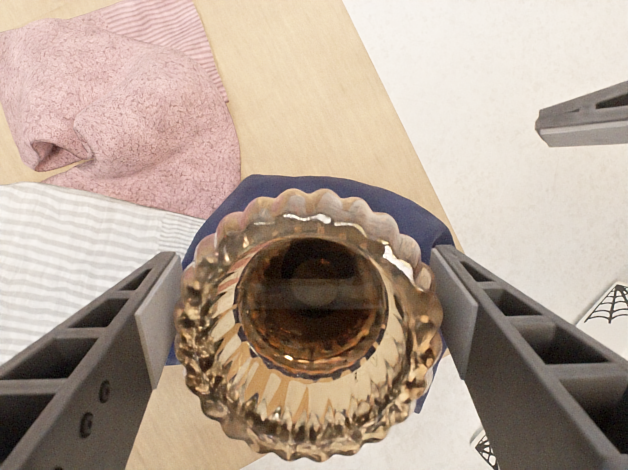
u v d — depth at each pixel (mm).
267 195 228
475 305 84
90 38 219
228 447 252
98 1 241
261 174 252
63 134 201
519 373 68
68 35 214
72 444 59
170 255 107
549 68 272
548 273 274
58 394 60
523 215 272
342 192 239
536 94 272
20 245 223
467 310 87
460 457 270
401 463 267
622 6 277
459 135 267
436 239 239
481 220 269
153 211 231
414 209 239
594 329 261
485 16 268
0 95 223
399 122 259
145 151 212
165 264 102
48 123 197
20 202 223
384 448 266
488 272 95
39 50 209
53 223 227
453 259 102
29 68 208
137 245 231
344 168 256
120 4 235
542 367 64
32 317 223
